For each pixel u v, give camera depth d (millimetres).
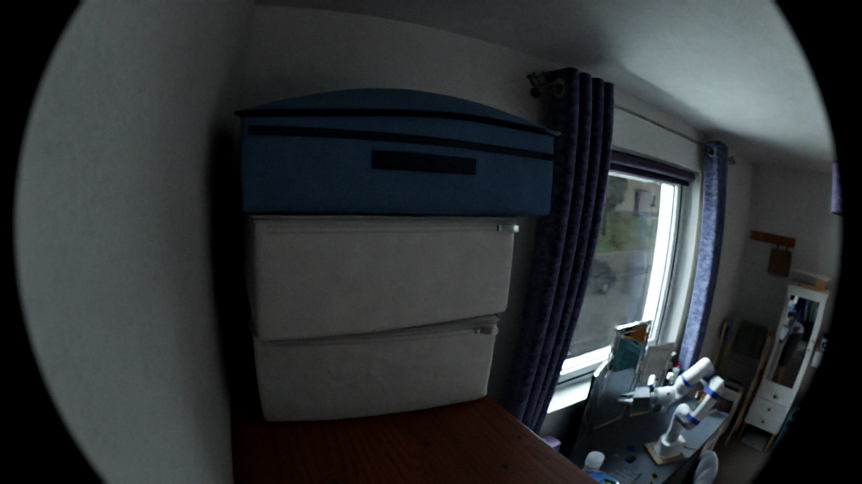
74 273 92
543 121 1247
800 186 1877
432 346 634
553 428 1532
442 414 643
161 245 237
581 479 438
